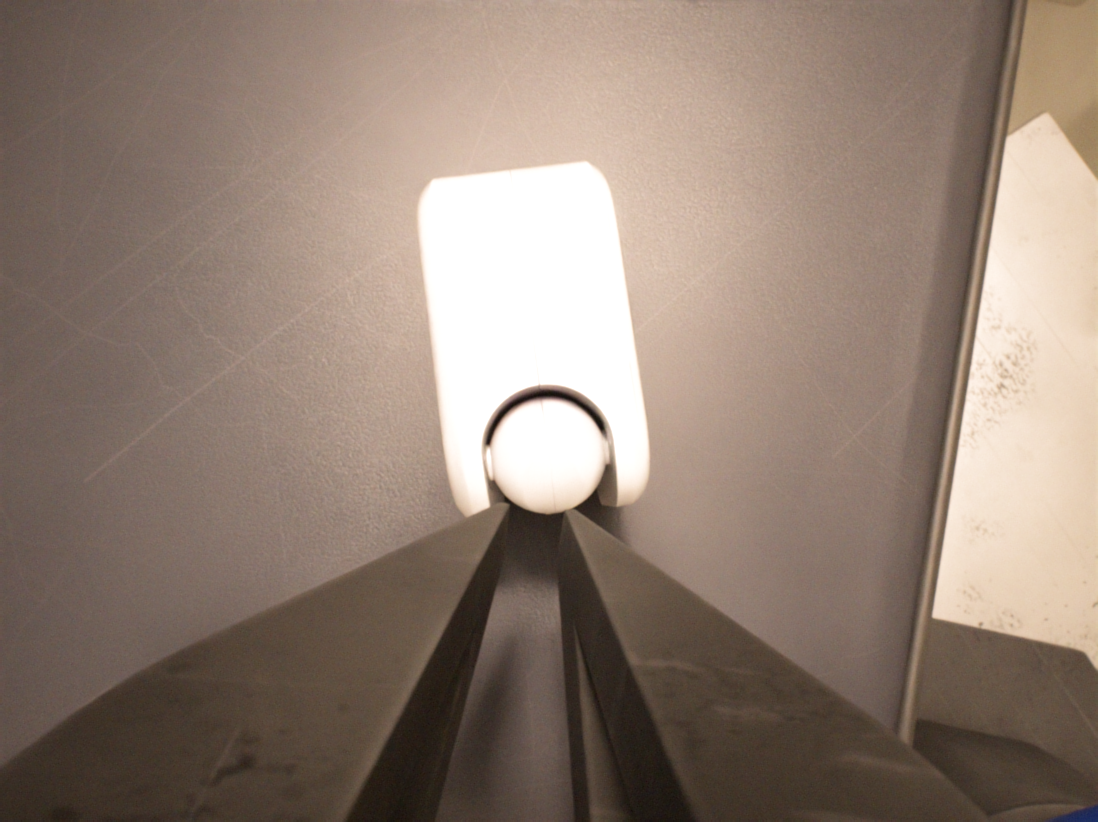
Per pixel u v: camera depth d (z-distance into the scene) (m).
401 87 0.182
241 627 0.061
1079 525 0.316
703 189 0.181
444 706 0.084
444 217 0.120
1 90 0.180
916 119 0.185
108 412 0.172
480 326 0.118
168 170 0.179
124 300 0.175
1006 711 0.299
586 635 0.085
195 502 0.171
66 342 0.174
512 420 0.121
